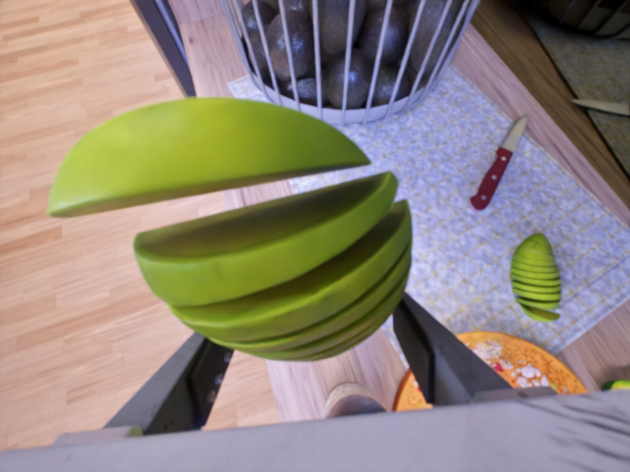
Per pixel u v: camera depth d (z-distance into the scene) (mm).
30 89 1286
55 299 931
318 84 379
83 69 1328
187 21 611
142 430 53
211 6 602
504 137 480
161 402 59
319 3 325
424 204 436
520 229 418
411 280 392
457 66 549
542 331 365
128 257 980
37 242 1007
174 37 722
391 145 478
